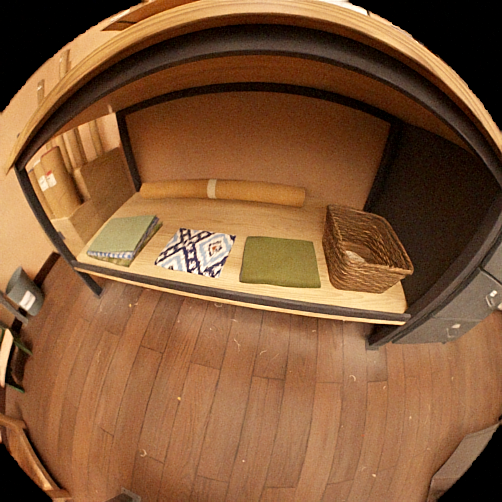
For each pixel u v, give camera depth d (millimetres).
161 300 825
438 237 366
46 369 501
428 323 409
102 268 559
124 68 87
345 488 276
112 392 535
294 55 92
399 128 424
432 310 380
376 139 579
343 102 449
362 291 539
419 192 442
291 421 513
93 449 331
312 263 597
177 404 547
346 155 714
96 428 408
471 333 571
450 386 423
